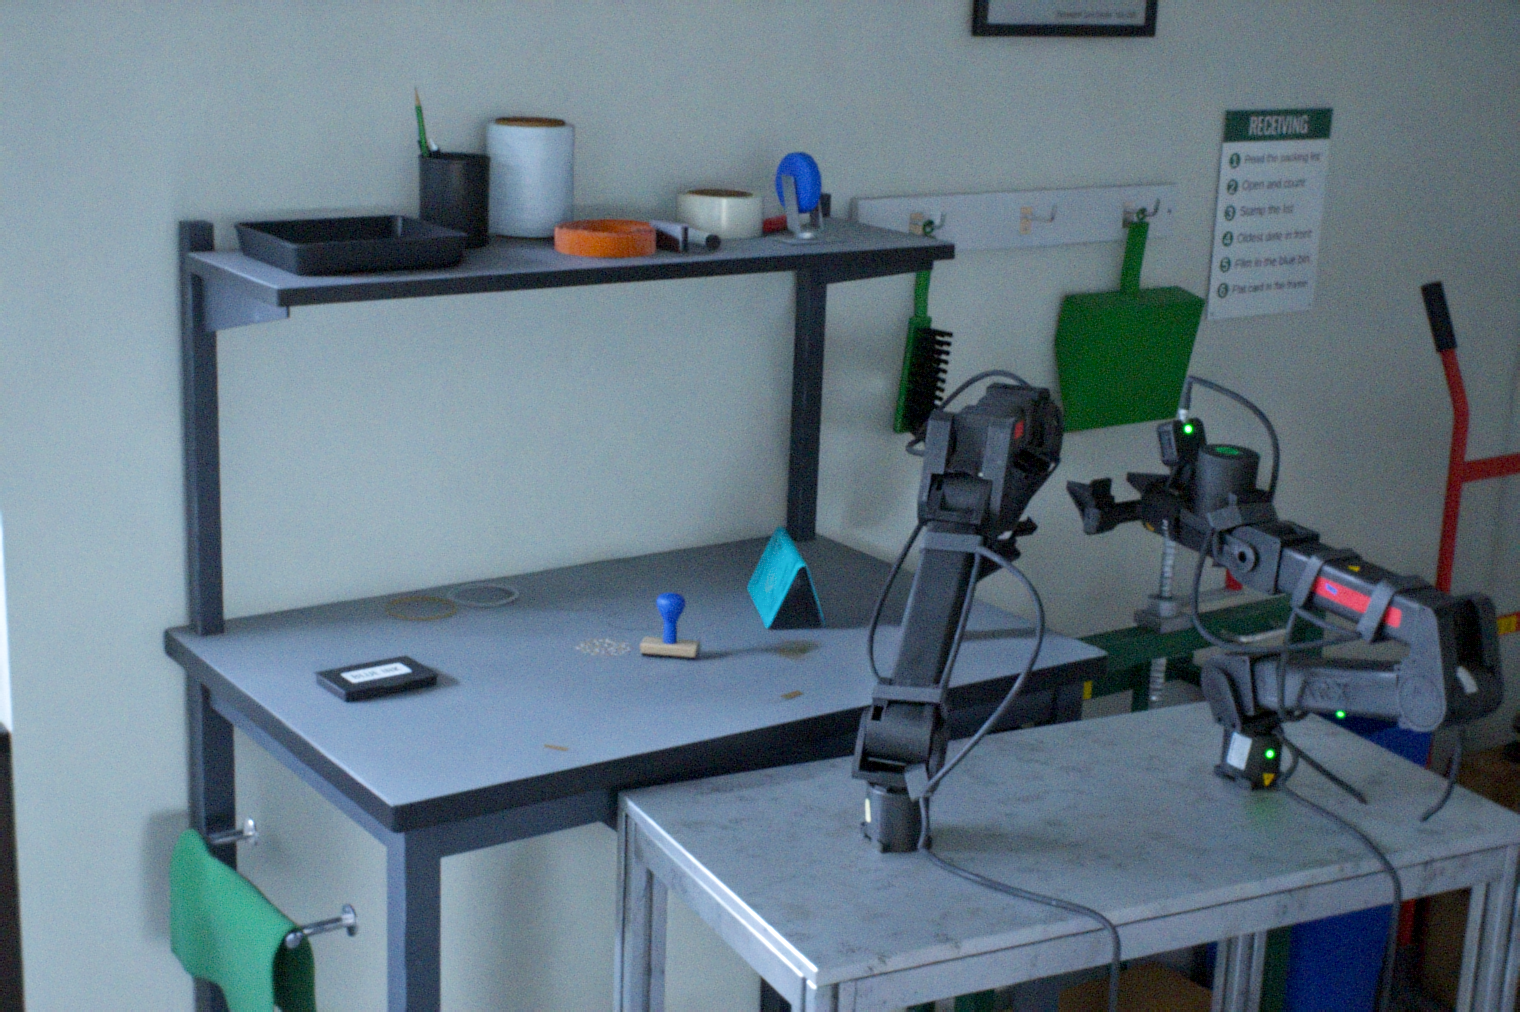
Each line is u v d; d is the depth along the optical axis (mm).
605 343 2803
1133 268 3251
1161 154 3287
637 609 2682
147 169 2411
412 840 2117
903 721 2088
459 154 2545
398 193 2590
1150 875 2066
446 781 2135
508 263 2415
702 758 2273
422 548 2719
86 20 2336
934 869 2061
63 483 2439
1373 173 3570
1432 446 3823
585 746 2238
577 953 3004
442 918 2863
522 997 2967
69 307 2397
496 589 2738
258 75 2459
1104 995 3411
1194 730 2446
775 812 2177
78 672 2500
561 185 2585
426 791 2109
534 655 2503
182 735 2592
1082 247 3239
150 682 2553
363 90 2535
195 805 2581
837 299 3000
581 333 2779
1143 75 3229
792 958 1892
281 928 2237
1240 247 3424
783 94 2871
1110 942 2000
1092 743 2395
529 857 2920
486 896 2895
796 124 2894
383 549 2688
